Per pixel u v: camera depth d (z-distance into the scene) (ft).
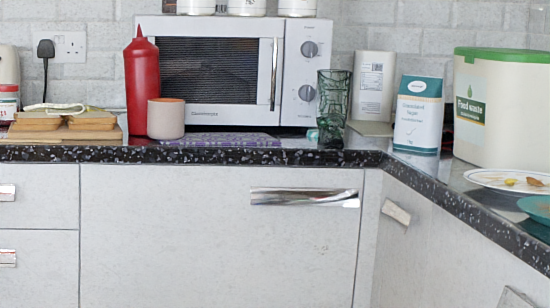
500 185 4.313
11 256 5.827
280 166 5.663
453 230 4.380
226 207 5.728
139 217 5.786
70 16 7.289
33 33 7.317
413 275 4.985
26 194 5.795
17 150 5.653
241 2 6.166
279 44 6.069
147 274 5.888
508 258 3.719
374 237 5.714
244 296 5.885
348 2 7.098
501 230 3.665
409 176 4.906
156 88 5.937
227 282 5.866
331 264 5.784
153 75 5.903
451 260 4.400
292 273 5.819
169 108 5.652
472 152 5.002
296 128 6.440
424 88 5.373
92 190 5.758
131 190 5.741
